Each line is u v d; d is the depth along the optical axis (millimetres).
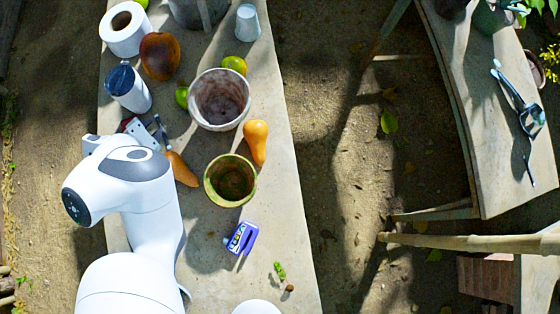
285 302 829
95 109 1551
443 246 895
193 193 870
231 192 863
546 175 816
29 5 1674
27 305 1312
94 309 202
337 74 1655
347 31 1707
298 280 842
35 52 1601
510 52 894
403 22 1748
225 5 931
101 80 916
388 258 1494
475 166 815
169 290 261
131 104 796
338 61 1668
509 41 905
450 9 830
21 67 1580
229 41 958
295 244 859
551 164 825
